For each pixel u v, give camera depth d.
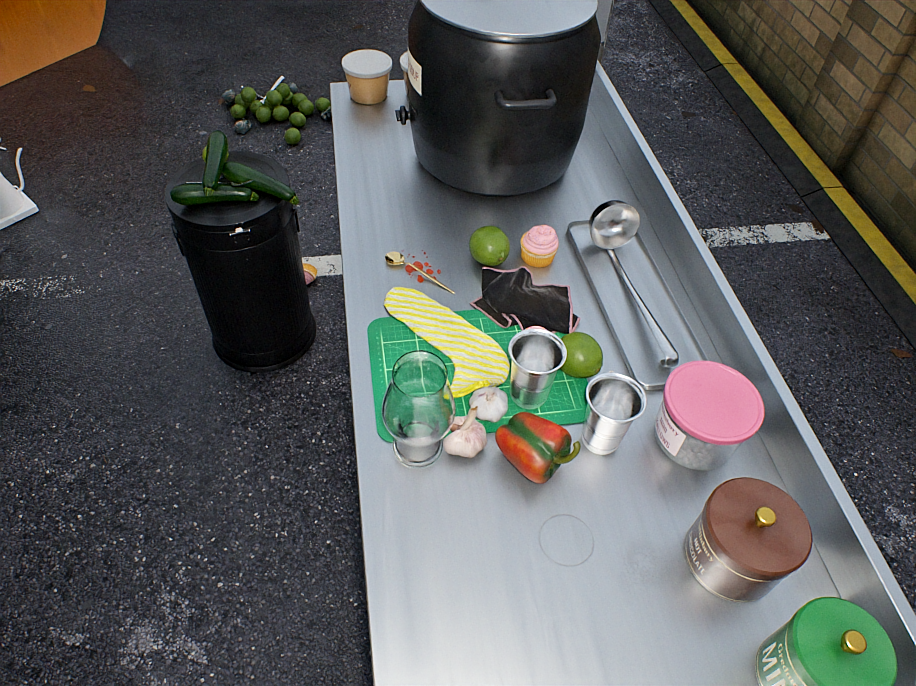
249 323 1.865
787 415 0.852
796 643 0.638
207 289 1.789
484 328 1.016
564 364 0.935
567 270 1.111
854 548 0.748
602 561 0.794
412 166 1.275
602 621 0.749
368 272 1.086
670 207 1.119
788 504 0.749
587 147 1.344
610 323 1.024
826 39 2.809
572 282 1.094
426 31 1.047
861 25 2.534
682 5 3.736
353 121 1.364
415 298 1.042
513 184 1.180
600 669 0.716
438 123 1.122
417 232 1.154
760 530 0.727
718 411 0.839
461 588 0.766
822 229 2.583
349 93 1.432
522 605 0.756
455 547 0.797
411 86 1.150
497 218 1.188
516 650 0.725
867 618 0.654
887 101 2.520
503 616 0.748
